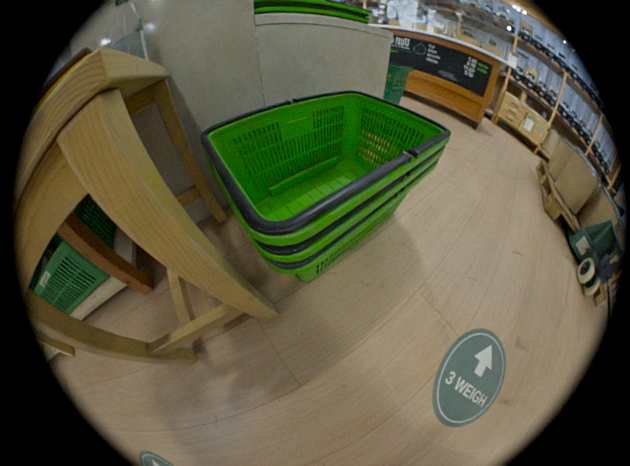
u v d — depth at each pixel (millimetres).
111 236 340
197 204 487
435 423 174
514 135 1681
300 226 150
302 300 393
